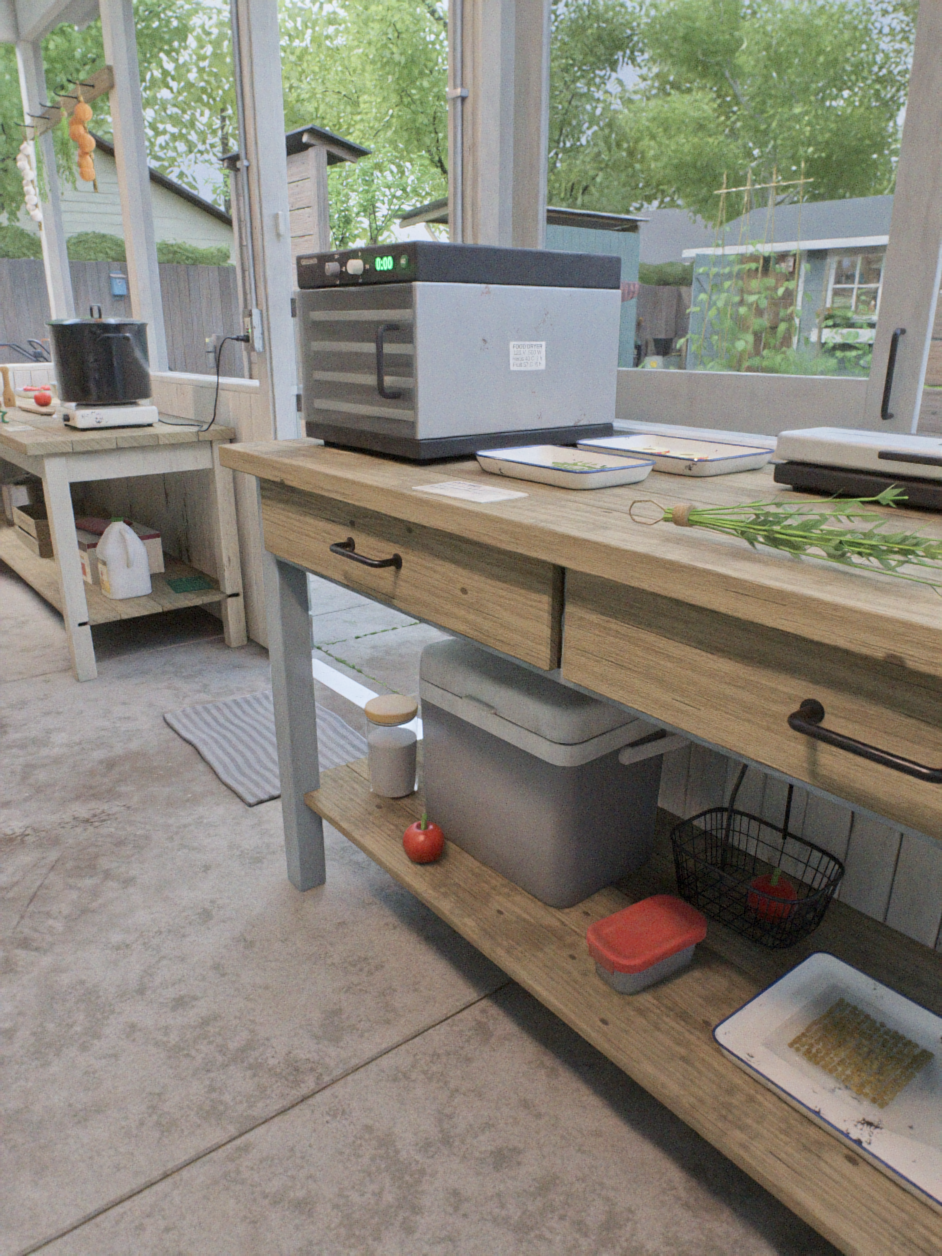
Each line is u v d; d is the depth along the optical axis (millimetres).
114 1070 1321
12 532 3892
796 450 1048
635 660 860
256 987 1494
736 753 810
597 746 1276
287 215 2500
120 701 2632
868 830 1353
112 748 2338
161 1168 1165
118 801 2077
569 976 1210
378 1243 1070
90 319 2644
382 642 3132
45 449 2497
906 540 668
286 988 1492
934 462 910
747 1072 1040
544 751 1270
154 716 2532
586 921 1323
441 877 1428
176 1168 1169
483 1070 1327
